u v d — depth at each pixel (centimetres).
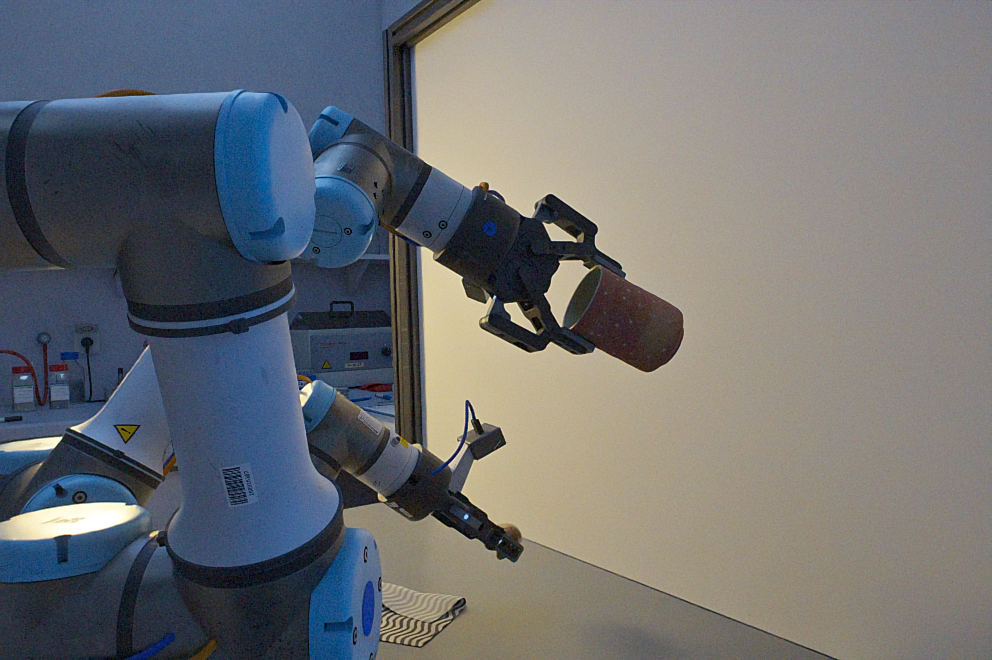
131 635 37.9
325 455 74.4
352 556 39.7
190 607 37.6
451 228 61.1
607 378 99.5
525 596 92.5
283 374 35.7
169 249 30.5
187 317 31.7
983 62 60.8
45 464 61.1
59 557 39.3
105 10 270.7
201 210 29.9
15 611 38.1
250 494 35.7
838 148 71.4
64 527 40.8
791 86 75.3
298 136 33.6
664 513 91.8
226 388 33.6
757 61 78.5
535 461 113.6
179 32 284.7
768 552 79.6
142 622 38.0
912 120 65.6
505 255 62.1
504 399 119.9
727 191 82.3
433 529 123.2
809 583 75.6
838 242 71.7
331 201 49.2
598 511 102.0
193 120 29.8
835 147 71.6
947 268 63.6
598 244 100.0
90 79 268.1
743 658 74.3
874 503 69.7
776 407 78.1
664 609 87.1
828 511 73.6
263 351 34.2
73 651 38.0
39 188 29.8
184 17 285.6
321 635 37.5
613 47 96.3
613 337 65.3
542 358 111.2
